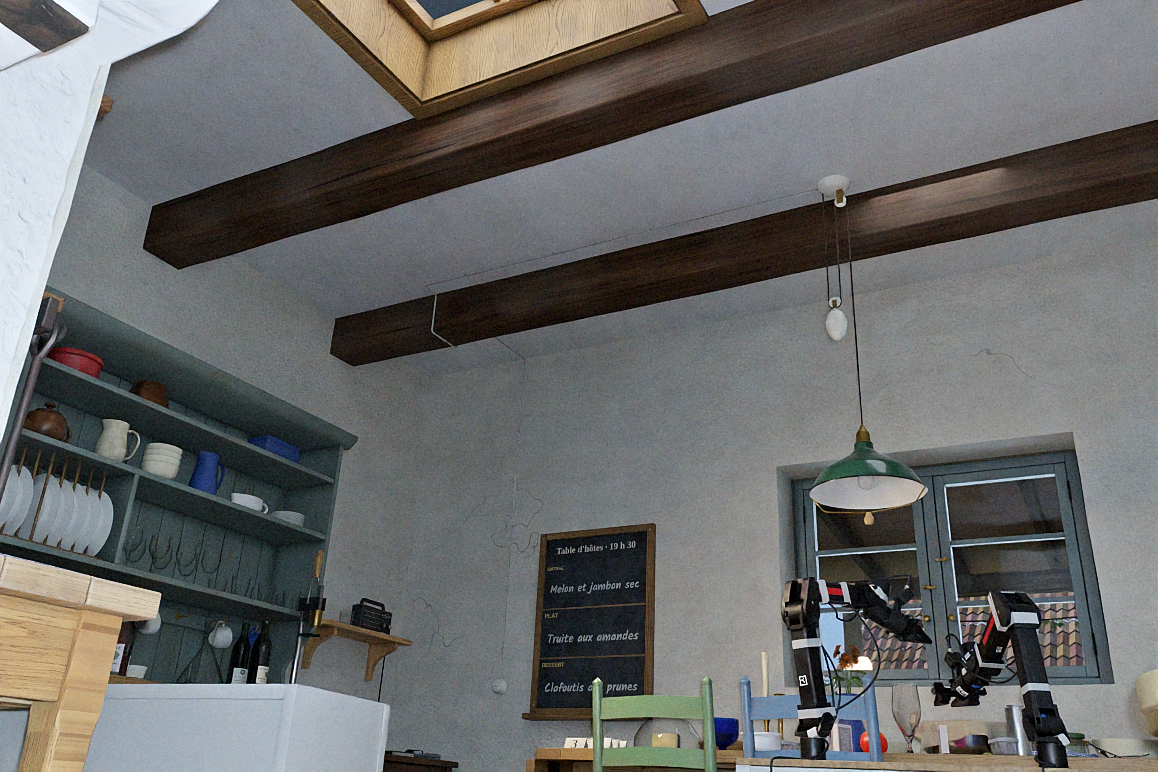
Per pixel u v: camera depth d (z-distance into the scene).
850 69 3.001
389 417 5.414
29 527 3.343
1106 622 3.706
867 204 3.900
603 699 3.025
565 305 4.485
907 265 4.426
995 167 3.699
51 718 1.449
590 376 5.249
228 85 3.515
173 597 3.892
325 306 5.034
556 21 3.335
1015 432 4.109
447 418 5.621
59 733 1.442
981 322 4.348
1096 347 4.082
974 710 3.803
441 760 4.625
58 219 1.083
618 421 5.060
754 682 4.238
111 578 3.599
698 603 4.493
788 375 4.697
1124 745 2.878
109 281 4.008
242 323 4.590
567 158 3.813
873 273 4.502
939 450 4.271
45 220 1.074
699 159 3.783
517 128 3.344
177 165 3.972
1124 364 4.008
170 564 4.003
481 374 5.624
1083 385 4.051
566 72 3.331
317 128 3.713
